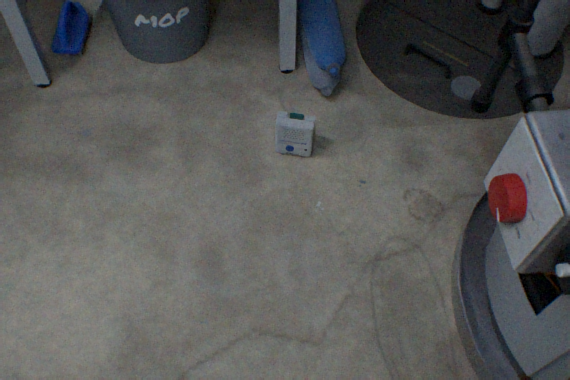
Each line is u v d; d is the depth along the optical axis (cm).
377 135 119.1
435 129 120.3
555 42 129.9
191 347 95.1
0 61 127.1
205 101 122.6
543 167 55.2
